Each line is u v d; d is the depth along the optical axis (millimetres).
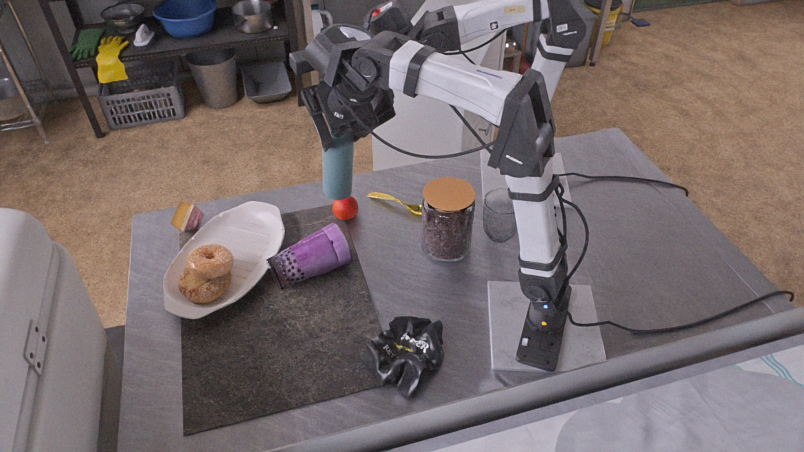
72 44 2956
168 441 914
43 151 3011
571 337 1041
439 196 1113
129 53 2875
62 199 2729
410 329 1044
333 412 950
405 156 2210
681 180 2801
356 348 1037
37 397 758
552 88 1195
